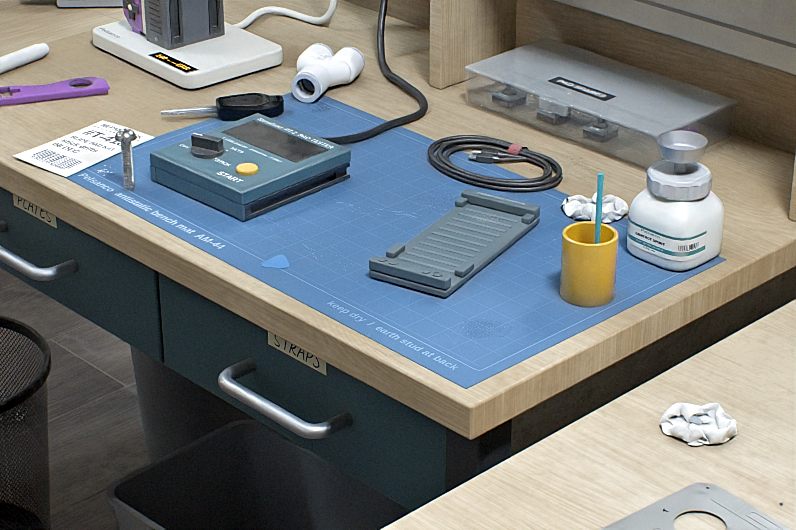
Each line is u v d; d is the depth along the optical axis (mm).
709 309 1220
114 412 2554
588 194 1336
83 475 2412
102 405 2571
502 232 1262
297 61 1535
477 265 1218
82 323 2786
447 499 1037
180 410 2332
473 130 1444
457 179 1359
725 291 1227
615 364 1213
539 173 1369
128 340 1397
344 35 1643
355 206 1317
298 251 1252
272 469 1869
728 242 1264
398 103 1496
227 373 1262
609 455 1078
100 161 1390
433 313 1172
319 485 1821
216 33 1590
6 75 1555
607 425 1108
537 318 1165
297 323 1172
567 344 1136
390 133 1438
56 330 2766
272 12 1686
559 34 1565
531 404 1111
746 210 1310
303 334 1171
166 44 1561
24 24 1791
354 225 1289
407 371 1107
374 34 1645
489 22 1537
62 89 1508
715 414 1107
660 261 1224
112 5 1833
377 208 1314
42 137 1434
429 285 1190
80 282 1423
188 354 1340
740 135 1455
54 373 2651
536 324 1158
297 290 1200
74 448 2471
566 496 1040
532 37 1589
